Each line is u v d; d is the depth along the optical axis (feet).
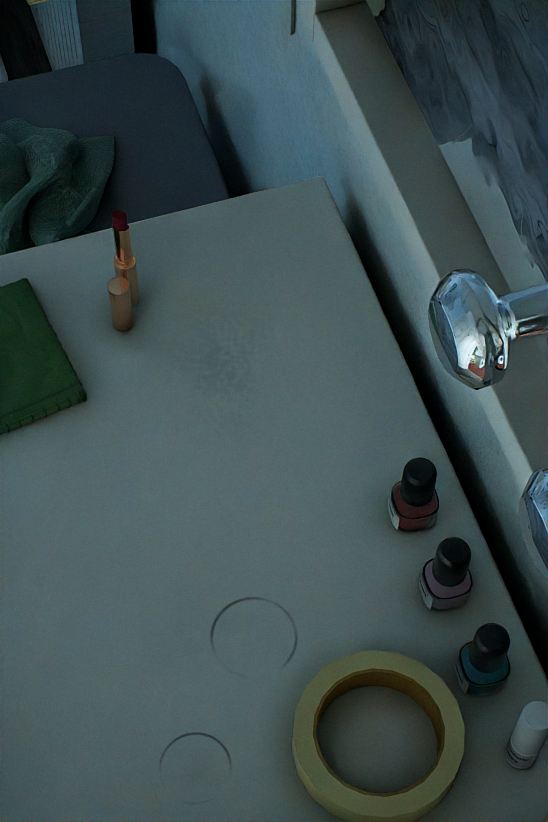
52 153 4.808
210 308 3.630
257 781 3.039
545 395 1.824
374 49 2.112
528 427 1.801
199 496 3.368
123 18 5.909
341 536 3.322
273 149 4.584
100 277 3.673
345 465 3.414
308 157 4.191
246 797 3.022
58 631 3.199
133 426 3.459
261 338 3.588
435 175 1.997
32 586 3.251
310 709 3.035
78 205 4.847
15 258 3.699
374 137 2.030
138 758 3.060
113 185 4.975
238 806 3.013
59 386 3.464
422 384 3.693
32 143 4.854
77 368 3.538
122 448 3.429
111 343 3.575
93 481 3.385
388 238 3.640
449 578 3.117
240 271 3.688
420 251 1.959
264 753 3.069
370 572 3.278
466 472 3.533
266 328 3.603
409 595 3.252
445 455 3.432
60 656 3.170
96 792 3.024
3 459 3.411
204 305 3.635
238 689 3.138
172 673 3.154
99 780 3.036
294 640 3.195
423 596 3.222
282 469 3.406
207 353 3.564
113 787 3.029
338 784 2.957
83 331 3.592
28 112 5.132
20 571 3.269
